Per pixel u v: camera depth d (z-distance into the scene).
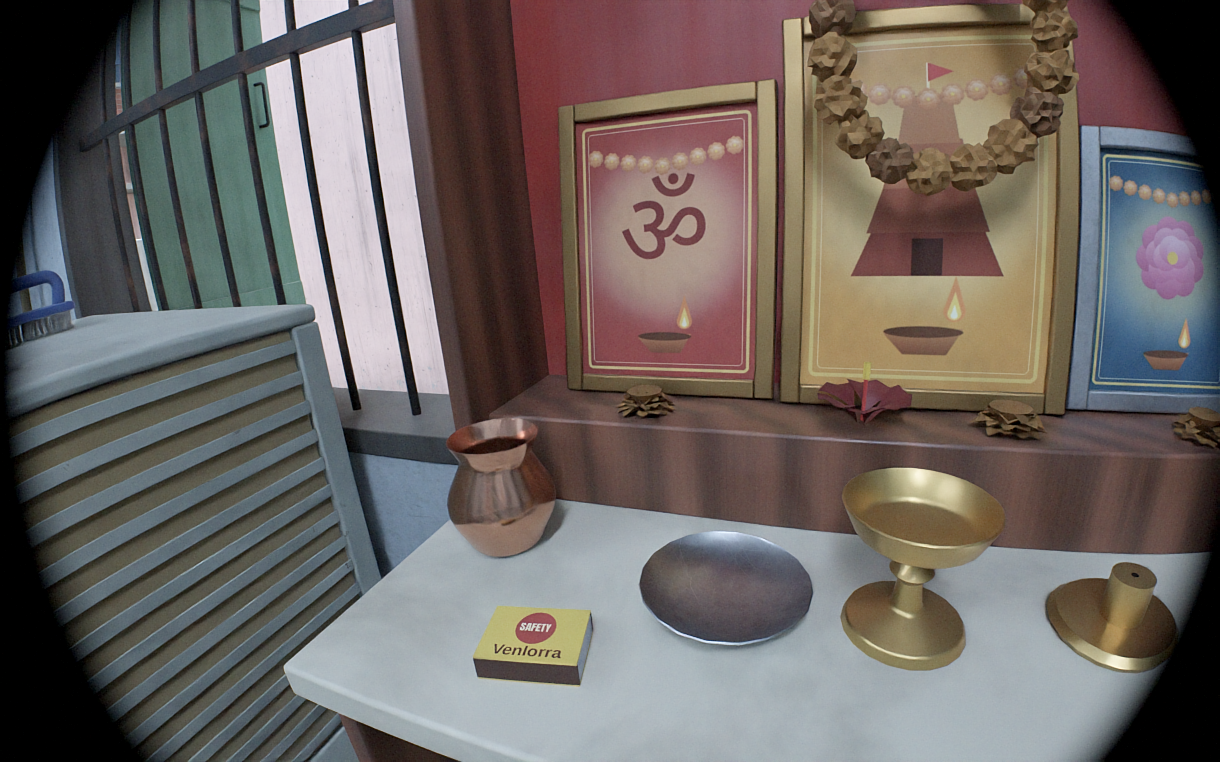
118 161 0.861
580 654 0.251
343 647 0.276
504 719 0.231
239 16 0.595
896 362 0.363
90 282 0.837
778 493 0.354
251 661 0.492
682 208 0.402
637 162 0.408
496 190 0.416
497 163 0.416
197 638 0.439
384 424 0.651
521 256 0.456
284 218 1.281
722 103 0.376
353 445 0.653
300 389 0.554
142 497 0.399
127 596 0.381
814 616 0.280
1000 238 0.328
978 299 0.339
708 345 0.411
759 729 0.217
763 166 0.372
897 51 0.330
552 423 0.397
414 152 0.345
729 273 0.398
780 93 0.376
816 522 0.351
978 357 0.344
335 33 0.547
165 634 0.408
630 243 0.420
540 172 0.454
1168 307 0.305
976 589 0.283
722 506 0.371
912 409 0.364
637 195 0.412
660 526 0.374
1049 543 0.303
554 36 0.415
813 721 0.218
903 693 0.226
